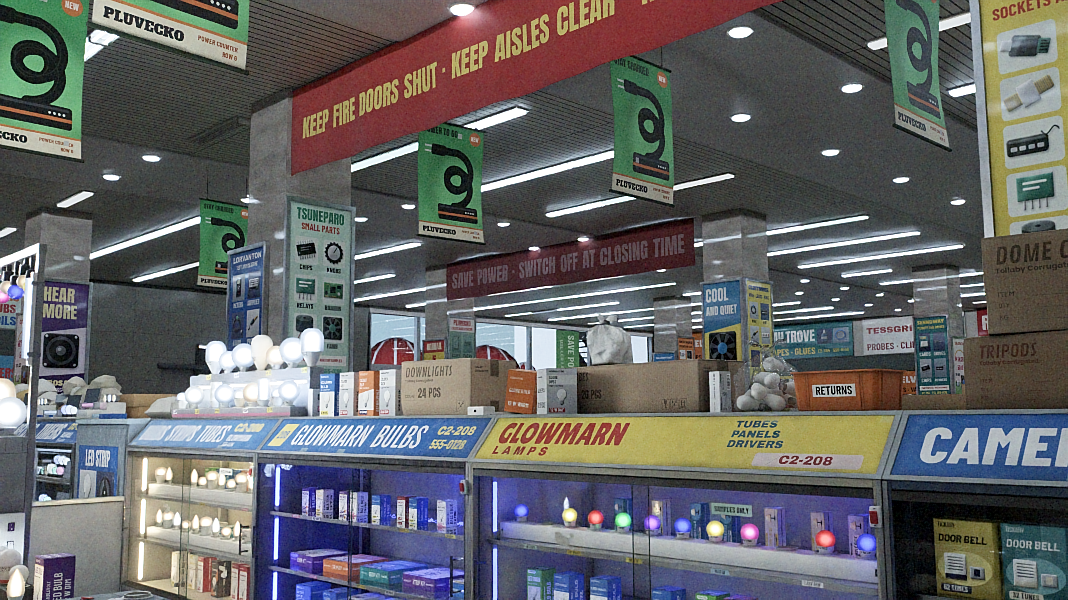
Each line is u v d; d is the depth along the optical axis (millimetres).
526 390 3139
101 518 4566
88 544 4514
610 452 2500
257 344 4408
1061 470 1724
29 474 2673
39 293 2735
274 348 4325
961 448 1882
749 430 2263
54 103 6569
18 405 2696
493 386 3356
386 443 3219
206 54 4796
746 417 2302
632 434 2503
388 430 3279
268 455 3695
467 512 2835
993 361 2001
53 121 6542
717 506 2219
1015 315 1973
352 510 3281
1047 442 1783
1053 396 1907
